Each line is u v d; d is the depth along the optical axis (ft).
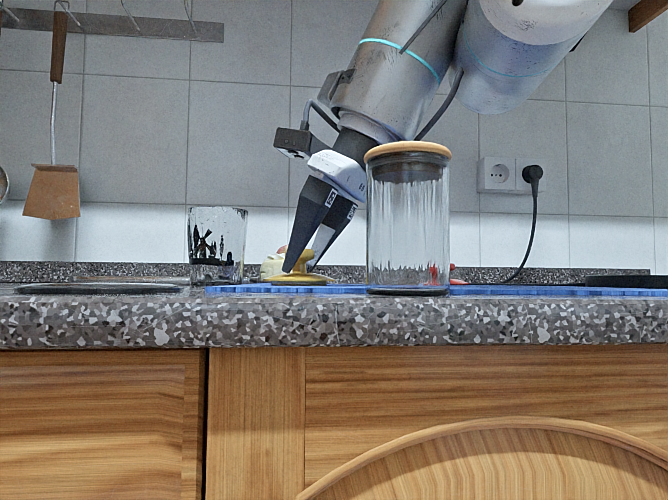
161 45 2.821
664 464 1.027
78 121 2.737
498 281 2.898
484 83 1.369
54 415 0.868
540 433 1.012
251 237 2.810
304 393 0.924
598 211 3.085
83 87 2.753
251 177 2.833
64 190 2.505
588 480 0.994
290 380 0.922
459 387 0.961
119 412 0.882
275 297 0.897
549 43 1.062
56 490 0.861
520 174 2.902
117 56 2.787
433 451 0.978
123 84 2.781
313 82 2.916
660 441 1.005
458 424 0.953
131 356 0.906
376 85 1.391
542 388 0.982
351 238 2.881
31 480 0.857
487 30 1.118
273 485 0.906
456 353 0.965
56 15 2.507
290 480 0.910
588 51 3.151
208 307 0.849
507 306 0.916
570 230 3.053
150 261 2.733
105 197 2.727
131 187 2.748
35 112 2.712
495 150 3.028
